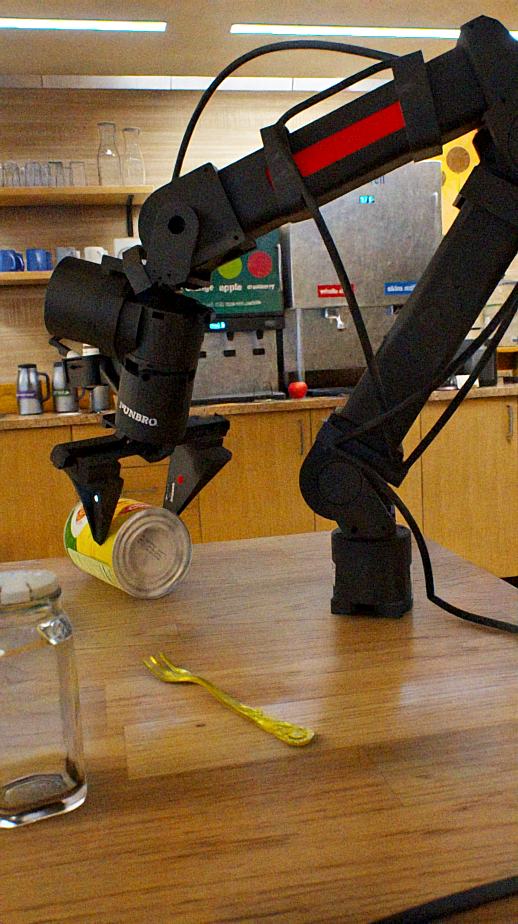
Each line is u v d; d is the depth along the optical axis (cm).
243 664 54.2
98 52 328.9
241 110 374.4
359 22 310.9
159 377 62.4
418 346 58.7
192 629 61.3
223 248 59.3
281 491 331.0
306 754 42.1
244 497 328.2
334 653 55.3
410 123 56.5
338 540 62.4
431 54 351.1
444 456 343.3
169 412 64.0
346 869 32.9
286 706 47.7
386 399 59.6
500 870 32.4
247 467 326.9
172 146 370.3
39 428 308.9
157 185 371.1
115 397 324.3
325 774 40.1
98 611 66.5
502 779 38.9
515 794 37.6
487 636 57.0
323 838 35.0
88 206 366.3
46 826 36.9
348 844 34.5
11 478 309.1
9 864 34.3
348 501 59.6
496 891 30.5
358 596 61.8
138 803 38.4
